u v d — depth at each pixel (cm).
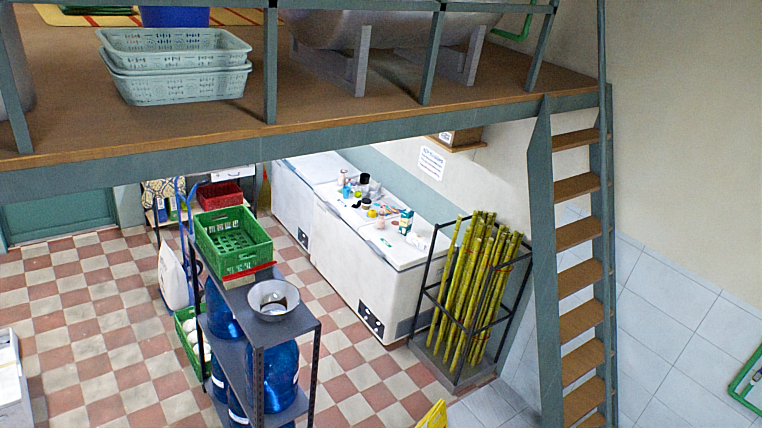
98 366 339.1
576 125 277.6
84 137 127.6
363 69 179.9
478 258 346.5
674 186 241.6
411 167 409.7
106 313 381.3
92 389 323.4
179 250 459.0
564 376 262.8
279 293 230.3
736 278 228.1
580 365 271.2
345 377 358.0
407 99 189.7
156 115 145.8
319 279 449.0
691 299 246.9
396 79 211.6
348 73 186.4
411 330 381.5
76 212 456.3
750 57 205.4
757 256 219.2
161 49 170.2
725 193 224.1
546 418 266.8
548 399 262.6
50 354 342.6
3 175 114.6
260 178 539.9
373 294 377.9
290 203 479.8
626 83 249.6
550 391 260.1
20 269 410.6
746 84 208.6
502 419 344.2
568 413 270.7
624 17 243.3
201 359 318.9
